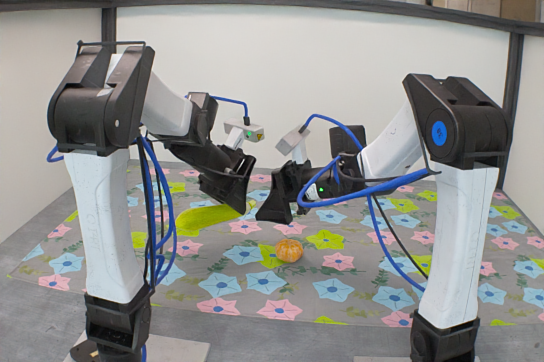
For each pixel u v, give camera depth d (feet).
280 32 4.471
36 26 3.297
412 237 3.503
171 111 2.059
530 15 9.568
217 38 4.563
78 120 1.459
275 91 4.688
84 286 2.680
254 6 4.406
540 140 3.707
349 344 2.299
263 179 4.644
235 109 4.802
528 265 3.034
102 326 1.897
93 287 1.748
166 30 4.588
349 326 2.450
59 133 1.497
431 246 3.358
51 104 1.481
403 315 2.534
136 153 5.108
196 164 2.491
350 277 2.942
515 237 3.490
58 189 3.995
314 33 4.434
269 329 2.418
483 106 1.542
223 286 2.802
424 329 1.704
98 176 1.534
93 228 1.628
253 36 4.516
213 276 2.908
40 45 3.412
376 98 4.584
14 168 3.245
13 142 3.202
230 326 2.429
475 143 1.451
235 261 3.102
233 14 4.458
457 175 1.491
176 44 4.629
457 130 1.417
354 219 3.805
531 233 3.558
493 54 4.245
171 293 2.696
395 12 4.134
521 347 2.162
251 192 4.302
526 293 2.677
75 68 1.572
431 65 4.388
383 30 4.334
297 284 2.855
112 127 1.437
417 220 3.809
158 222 3.617
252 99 4.745
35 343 2.109
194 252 3.192
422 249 3.313
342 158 2.524
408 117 1.799
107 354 1.788
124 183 1.692
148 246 1.878
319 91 4.633
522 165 4.103
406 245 3.375
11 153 3.187
